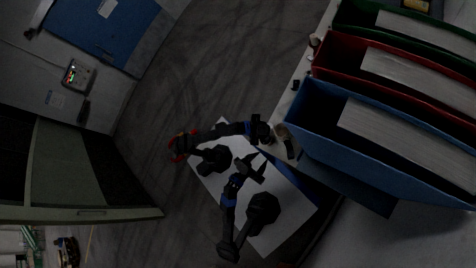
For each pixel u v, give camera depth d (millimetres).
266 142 974
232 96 2461
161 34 3722
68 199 1563
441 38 161
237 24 2807
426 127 159
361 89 222
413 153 166
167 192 2625
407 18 190
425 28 175
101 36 2722
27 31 1627
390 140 183
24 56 1764
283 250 1705
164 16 3536
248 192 1140
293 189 1018
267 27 2488
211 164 1218
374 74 208
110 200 2082
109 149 3450
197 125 2634
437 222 179
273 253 1741
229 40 2783
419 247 191
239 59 2572
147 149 3099
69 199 1575
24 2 1355
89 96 3154
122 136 3702
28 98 2096
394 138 181
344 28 235
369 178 318
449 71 147
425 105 161
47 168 1682
